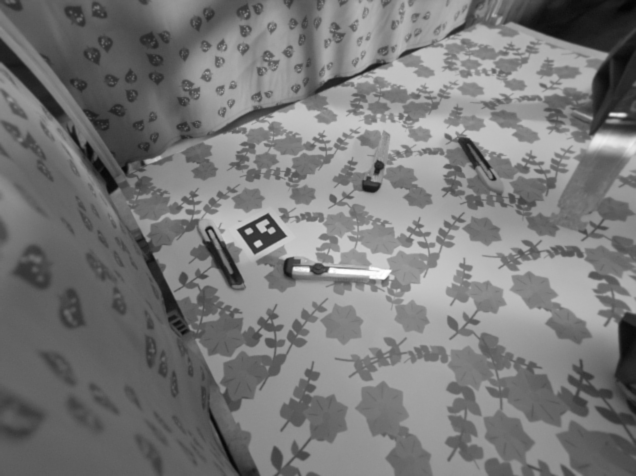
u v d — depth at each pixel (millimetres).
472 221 647
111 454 153
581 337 525
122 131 694
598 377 496
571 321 538
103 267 274
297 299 567
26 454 115
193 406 410
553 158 733
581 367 502
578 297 560
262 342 529
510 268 591
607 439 460
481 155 729
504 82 886
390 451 448
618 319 541
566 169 714
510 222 644
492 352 514
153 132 731
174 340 387
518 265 593
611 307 551
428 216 656
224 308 561
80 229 367
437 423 464
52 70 585
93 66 597
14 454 112
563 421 467
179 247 630
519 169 718
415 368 503
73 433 139
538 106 829
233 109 813
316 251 618
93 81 611
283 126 814
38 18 539
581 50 945
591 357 510
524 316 543
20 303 175
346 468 439
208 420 466
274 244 628
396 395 484
